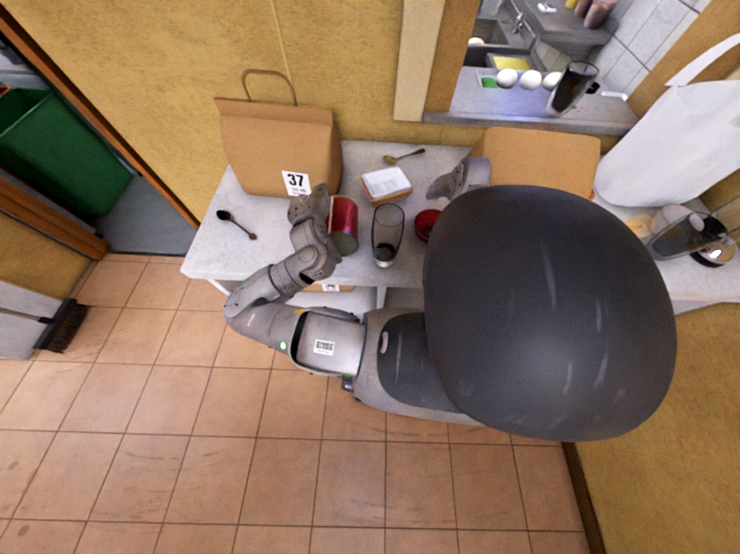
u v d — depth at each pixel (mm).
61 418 1163
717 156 555
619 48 1005
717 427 678
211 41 584
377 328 277
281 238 603
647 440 845
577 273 89
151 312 1416
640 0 930
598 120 718
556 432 97
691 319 743
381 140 794
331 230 516
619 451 935
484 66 1706
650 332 85
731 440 651
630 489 891
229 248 584
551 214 105
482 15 1828
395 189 628
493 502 1087
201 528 1009
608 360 83
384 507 1064
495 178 529
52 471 1072
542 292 90
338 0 519
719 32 565
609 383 84
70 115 1481
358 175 718
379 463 1135
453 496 1091
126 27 566
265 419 1196
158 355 1311
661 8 859
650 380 85
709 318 704
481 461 1154
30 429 1138
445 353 113
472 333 101
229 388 1252
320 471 1112
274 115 535
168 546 981
